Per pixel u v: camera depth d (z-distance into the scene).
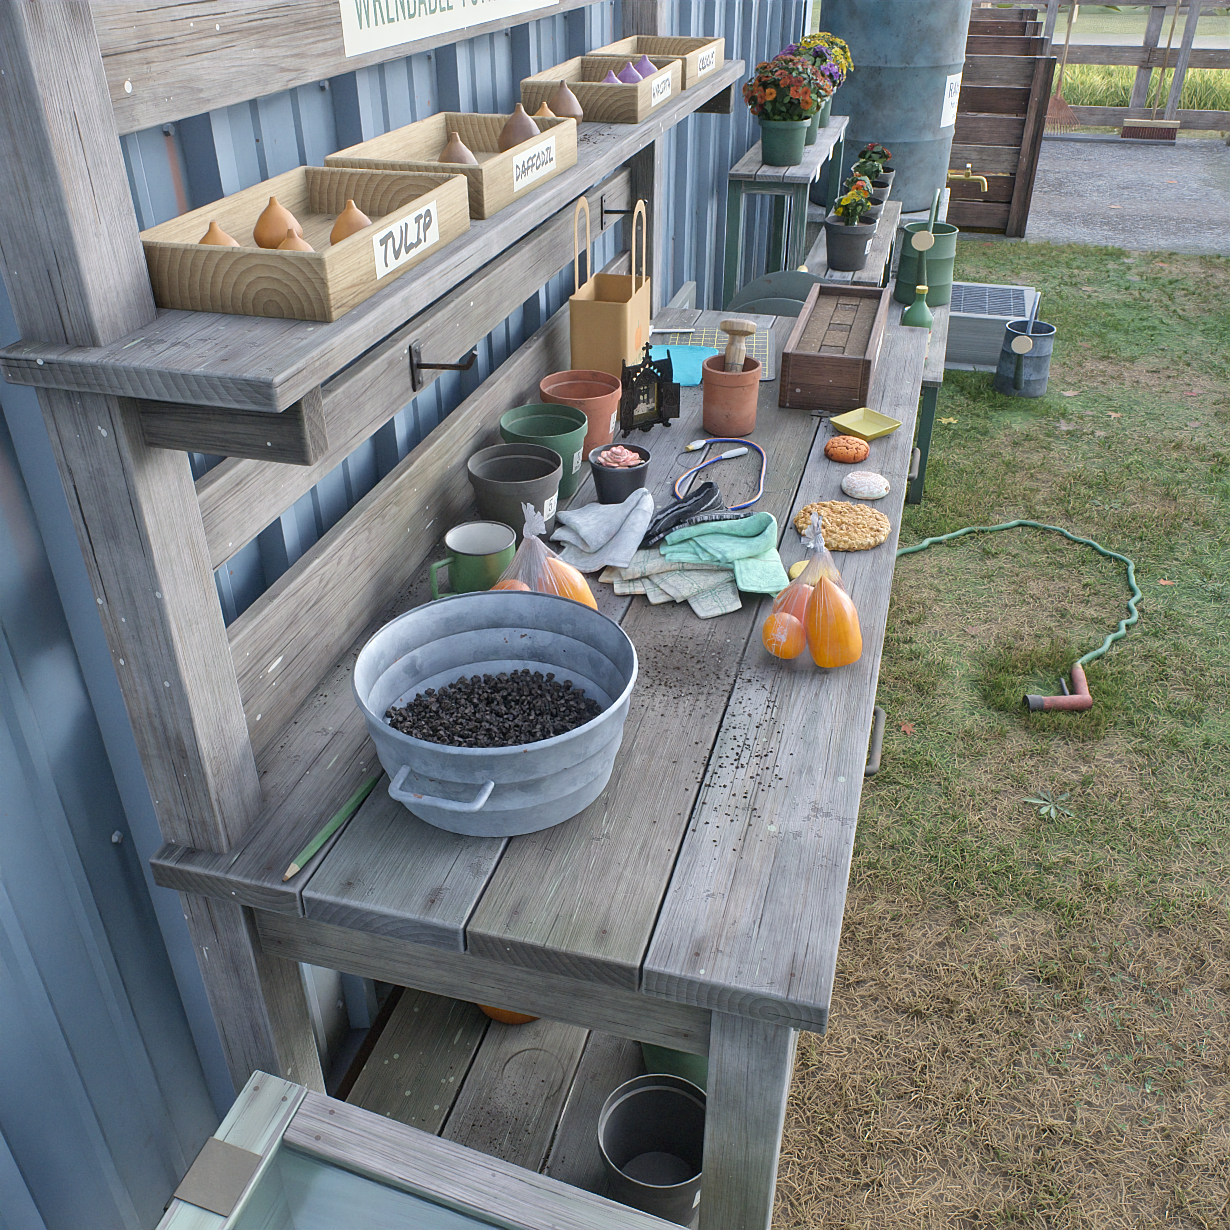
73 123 0.755
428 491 1.520
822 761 1.179
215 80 0.968
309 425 0.827
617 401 1.786
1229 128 8.963
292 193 1.080
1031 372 4.387
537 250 1.799
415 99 1.537
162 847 1.077
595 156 1.392
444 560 1.394
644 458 1.661
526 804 1.055
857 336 2.058
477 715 1.171
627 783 1.152
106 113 0.783
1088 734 2.652
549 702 1.204
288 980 1.224
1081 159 8.383
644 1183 1.474
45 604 1.005
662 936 0.982
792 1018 0.936
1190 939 2.124
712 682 1.299
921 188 4.499
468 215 1.081
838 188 4.172
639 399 1.876
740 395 1.841
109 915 1.154
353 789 1.146
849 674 1.310
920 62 4.237
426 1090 1.595
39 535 0.986
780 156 3.328
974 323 4.663
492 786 1.017
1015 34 7.764
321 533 1.459
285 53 1.061
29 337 0.823
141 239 0.879
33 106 0.729
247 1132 0.896
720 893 1.024
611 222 2.175
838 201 3.362
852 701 1.266
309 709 1.259
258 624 1.156
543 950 0.977
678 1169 1.490
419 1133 0.918
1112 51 8.911
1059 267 5.976
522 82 1.598
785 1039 0.989
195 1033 1.335
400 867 1.053
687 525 1.482
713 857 1.062
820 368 1.935
